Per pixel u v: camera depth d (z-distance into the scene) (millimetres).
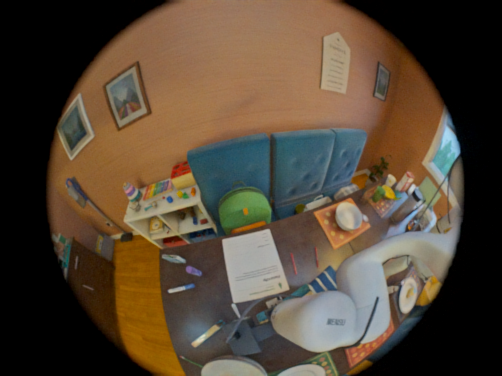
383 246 106
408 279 261
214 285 433
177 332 268
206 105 684
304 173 853
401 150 1080
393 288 250
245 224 693
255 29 373
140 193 821
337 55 516
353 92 794
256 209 619
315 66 611
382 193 595
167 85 499
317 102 844
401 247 89
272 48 492
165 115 627
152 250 1201
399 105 818
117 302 619
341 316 72
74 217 570
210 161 634
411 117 710
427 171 694
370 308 71
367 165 1792
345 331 58
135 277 935
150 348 361
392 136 1165
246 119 836
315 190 1021
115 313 490
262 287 428
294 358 203
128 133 579
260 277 456
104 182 690
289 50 511
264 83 673
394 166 1283
